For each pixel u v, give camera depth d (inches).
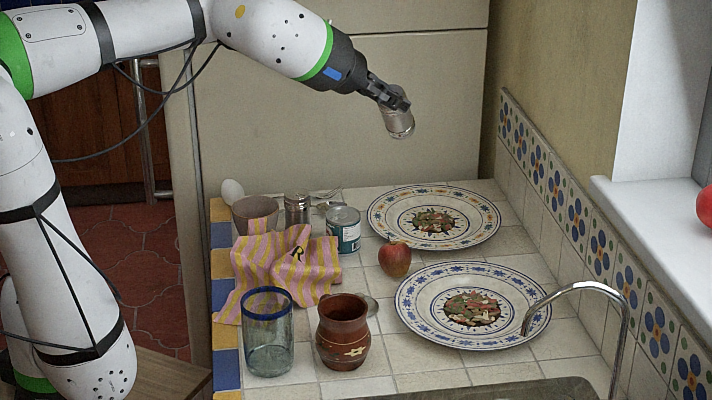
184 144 75.93
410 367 57.02
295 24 52.51
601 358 57.79
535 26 67.26
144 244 138.35
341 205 74.54
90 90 138.02
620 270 54.07
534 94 68.56
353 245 68.12
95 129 141.00
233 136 76.23
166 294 126.70
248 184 78.52
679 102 53.66
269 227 68.82
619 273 54.20
